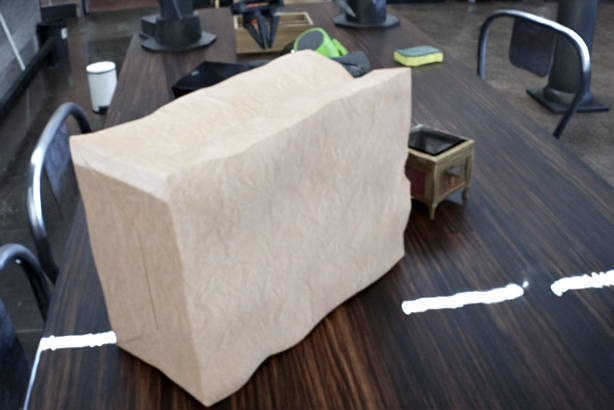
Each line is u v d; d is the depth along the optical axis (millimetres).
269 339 714
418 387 685
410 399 670
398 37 1942
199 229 587
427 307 806
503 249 915
